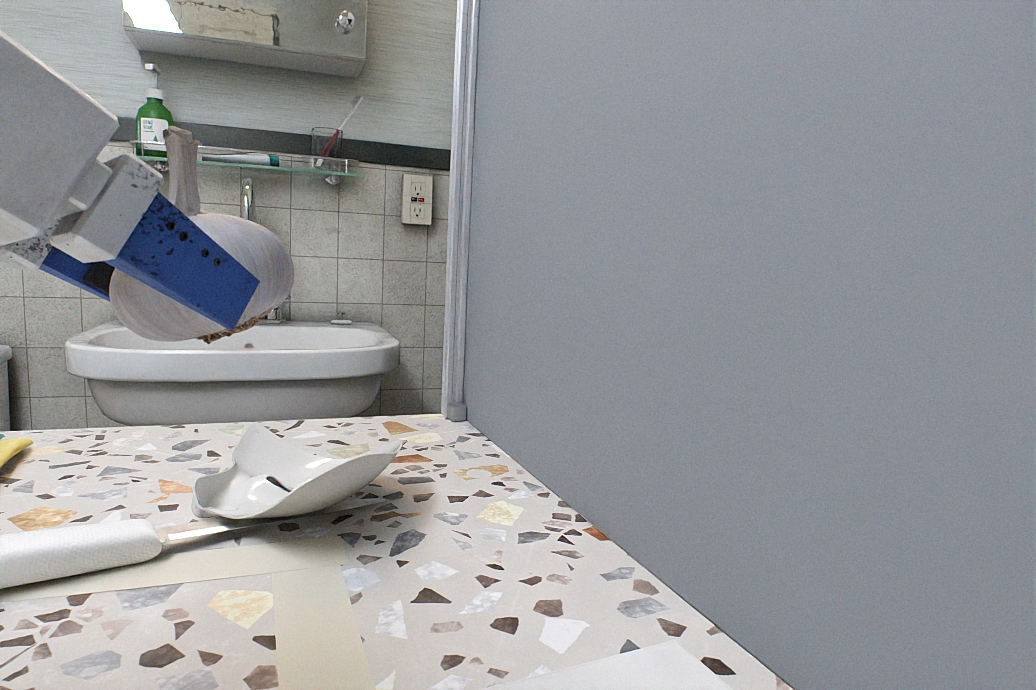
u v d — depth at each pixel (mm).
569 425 471
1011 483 189
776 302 281
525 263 546
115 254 159
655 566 369
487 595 339
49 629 280
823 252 257
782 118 276
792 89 270
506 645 295
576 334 460
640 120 380
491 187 625
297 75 1392
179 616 300
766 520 287
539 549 397
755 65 290
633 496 391
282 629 296
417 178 1492
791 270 273
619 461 406
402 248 1538
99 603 305
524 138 547
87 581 323
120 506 421
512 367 576
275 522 413
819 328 259
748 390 298
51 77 142
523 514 451
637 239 385
